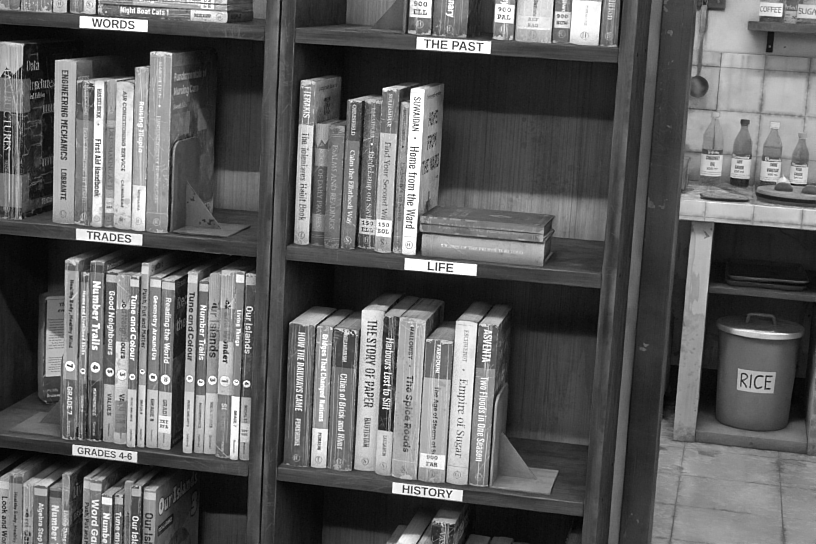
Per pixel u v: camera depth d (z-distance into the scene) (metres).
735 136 5.595
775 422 5.315
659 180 2.393
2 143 2.316
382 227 2.218
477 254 2.198
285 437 2.300
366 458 2.295
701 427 5.317
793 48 5.514
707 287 5.182
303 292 2.352
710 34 5.564
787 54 5.521
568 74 2.399
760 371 5.262
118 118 2.273
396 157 2.205
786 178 5.583
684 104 2.368
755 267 5.500
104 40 2.542
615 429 2.431
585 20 2.113
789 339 5.257
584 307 2.453
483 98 2.432
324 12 2.326
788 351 5.268
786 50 5.520
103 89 2.267
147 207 2.284
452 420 2.247
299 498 2.437
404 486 2.259
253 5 2.482
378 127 2.213
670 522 4.479
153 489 2.363
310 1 2.247
